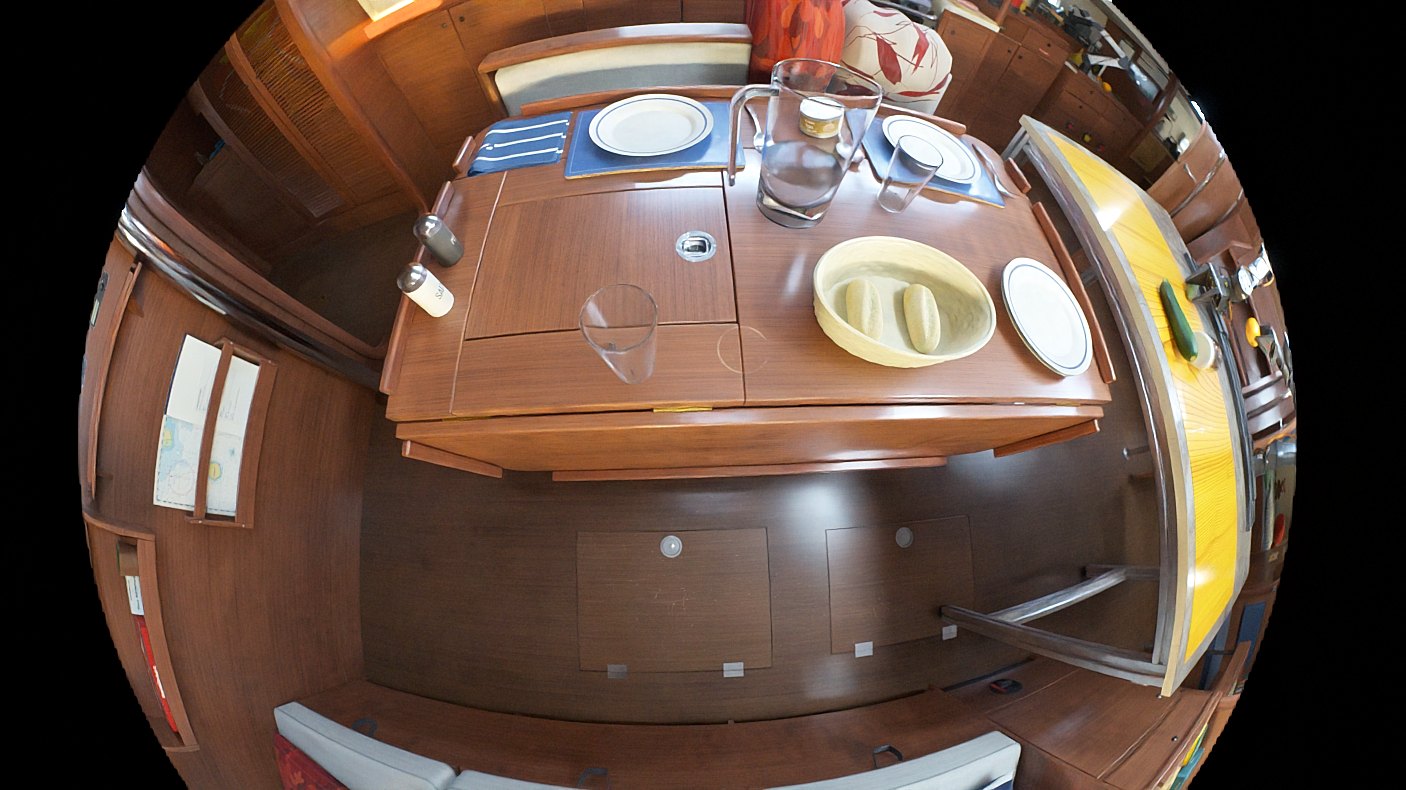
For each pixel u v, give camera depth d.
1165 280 0.329
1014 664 0.920
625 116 0.503
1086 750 0.355
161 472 0.321
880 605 0.996
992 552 1.019
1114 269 0.379
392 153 1.036
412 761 0.549
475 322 0.422
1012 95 1.066
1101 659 0.391
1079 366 0.379
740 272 0.432
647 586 1.022
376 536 1.053
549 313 0.422
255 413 0.611
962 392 0.394
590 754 0.732
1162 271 0.368
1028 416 0.411
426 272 0.368
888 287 0.423
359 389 1.083
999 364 0.403
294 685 0.621
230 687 0.387
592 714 0.932
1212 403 0.299
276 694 0.541
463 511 1.074
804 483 1.085
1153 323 0.333
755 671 0.961
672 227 0.450
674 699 0.944
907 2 0.708
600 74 0.613
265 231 1.134
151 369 0.279
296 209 1.115
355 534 1.030
